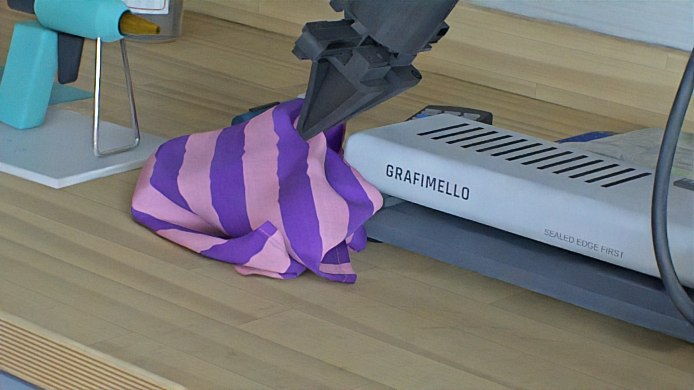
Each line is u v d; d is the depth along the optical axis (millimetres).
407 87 1242
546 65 1711
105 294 1130
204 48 1818
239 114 1580
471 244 1188
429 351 1084
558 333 1131
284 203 1200
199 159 1270
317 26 1187
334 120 1236
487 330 1125
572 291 1163
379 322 1123
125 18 1369
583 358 1094
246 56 1799
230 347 1063
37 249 1199
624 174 1214
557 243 1166
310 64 1789
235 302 1136
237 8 1942
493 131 1293
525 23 1718
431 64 1794
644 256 1126
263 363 1044
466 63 1768
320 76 1235
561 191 1165
